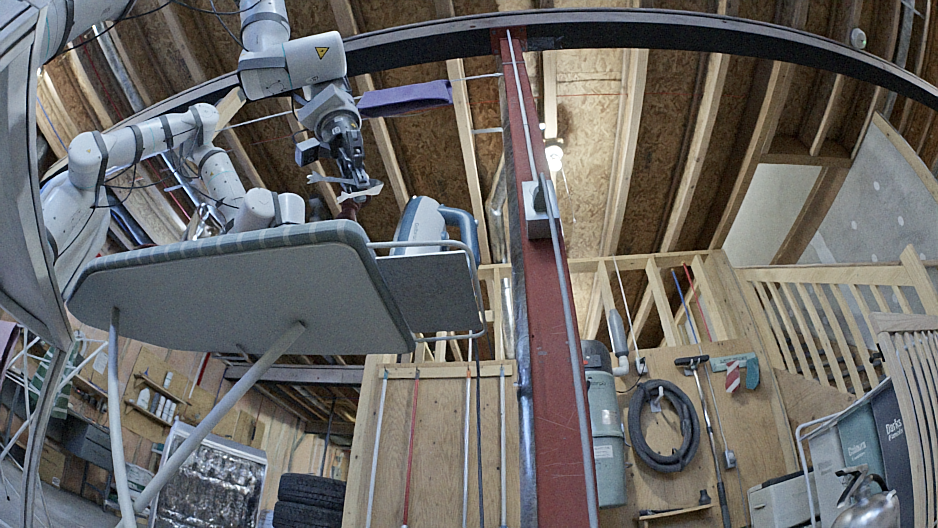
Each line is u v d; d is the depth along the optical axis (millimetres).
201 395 4169
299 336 741
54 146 1905
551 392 511
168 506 1764
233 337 766
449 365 2504
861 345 1273
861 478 424
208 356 4430
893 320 564
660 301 2636
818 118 1855
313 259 550
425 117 2287
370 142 2429
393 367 2546
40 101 1637
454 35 1463
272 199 980
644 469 1902
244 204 925
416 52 1524
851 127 1886
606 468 1652
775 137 2150
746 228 3773
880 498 347
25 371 611
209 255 555
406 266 583
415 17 1793
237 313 683
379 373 2508
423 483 2040
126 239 2860
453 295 639
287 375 4594
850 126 1895
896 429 699
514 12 1542
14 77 143
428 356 4202
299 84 679
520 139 897
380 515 1940
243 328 729
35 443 460
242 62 599
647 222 2920
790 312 2989
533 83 2089
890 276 1070
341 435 6519
